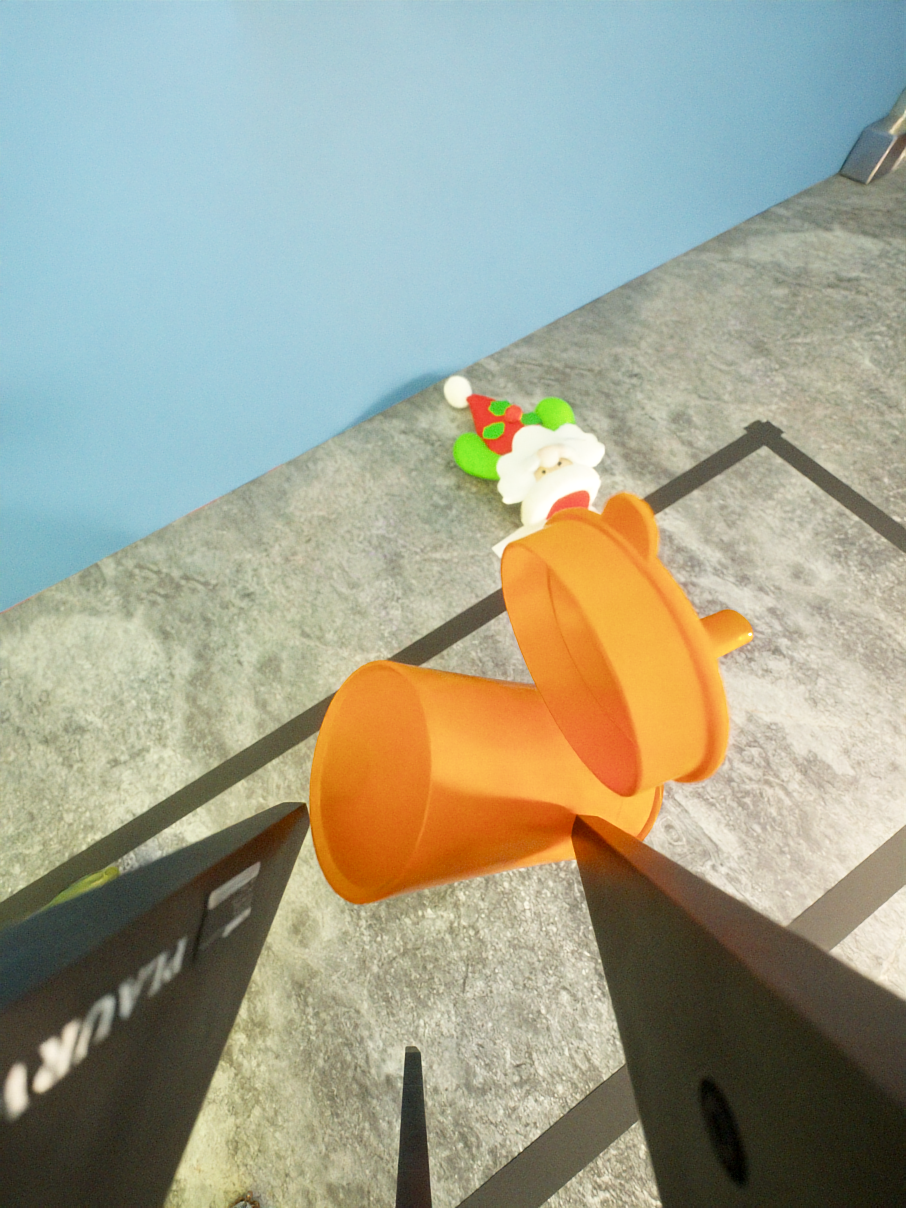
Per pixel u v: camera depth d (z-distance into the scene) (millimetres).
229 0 158
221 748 251
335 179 216
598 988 190
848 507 275
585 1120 173
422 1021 191
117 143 170
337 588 288
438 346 332
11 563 282
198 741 254
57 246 183
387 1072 185
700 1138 52
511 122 239
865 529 267
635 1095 69
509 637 262
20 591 302
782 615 250
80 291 198
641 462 306
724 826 210
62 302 197
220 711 260
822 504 278
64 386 223
